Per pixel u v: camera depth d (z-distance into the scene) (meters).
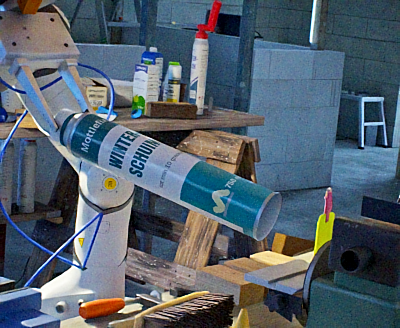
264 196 1.263
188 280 3.930
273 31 10.737
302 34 10.732
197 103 4.246
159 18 9.726
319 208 6.927
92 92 4.015
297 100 7.295
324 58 7.394
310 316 1.652
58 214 4.450
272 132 7.193
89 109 1.430
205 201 1.284
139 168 1.322
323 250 1.673
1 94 3.860
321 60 7.377
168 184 1.305
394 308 1.555
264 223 1.296
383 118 9.881
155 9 6.338
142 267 4.091
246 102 6.996
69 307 2.148
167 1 9.751
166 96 4.486
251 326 1.844
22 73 1.403
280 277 1.724
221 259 5.431
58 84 2.060
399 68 9.804
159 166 1.311
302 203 7.040
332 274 1.674
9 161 4.244
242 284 1.943
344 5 10.279
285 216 6.599
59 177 4.559
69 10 9.059
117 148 1.336
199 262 3.949
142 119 3.971
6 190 4.262
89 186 2.041
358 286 1.590
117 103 4.283
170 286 3.977
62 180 4.542
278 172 7.311
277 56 7.080
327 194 2.268
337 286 1.620
